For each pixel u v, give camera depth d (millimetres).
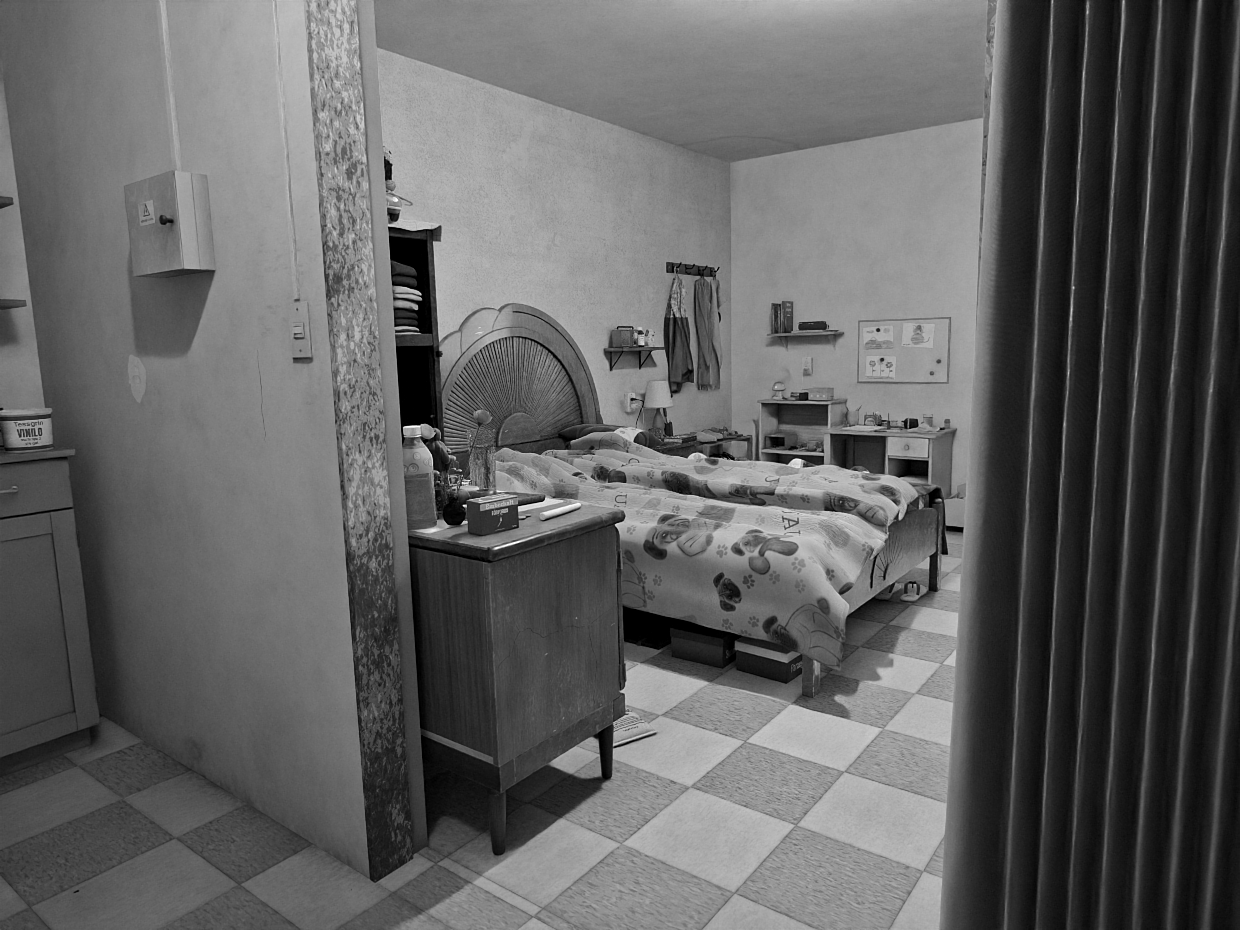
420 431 1901
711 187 5723
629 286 5040
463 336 3926
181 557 2155
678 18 3270
